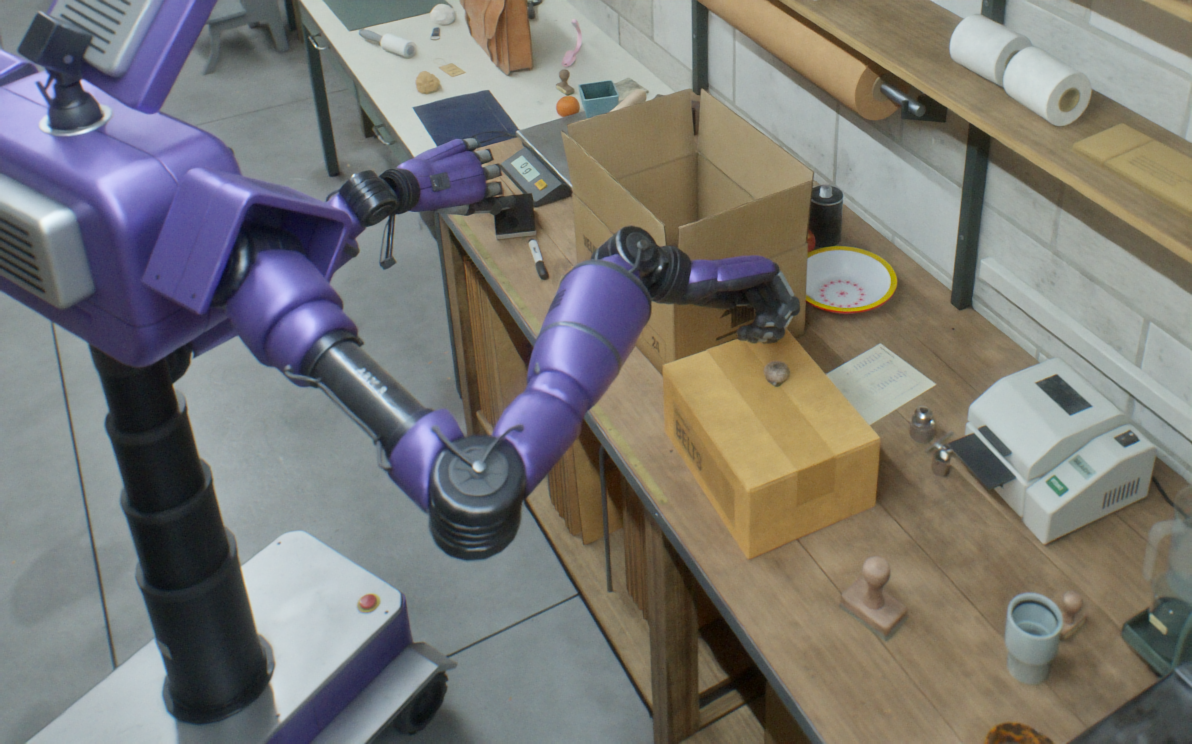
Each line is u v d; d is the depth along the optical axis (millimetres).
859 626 1822
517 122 3318
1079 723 1687
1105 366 2157
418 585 2946
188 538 2164
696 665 2350
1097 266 2157
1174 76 1906
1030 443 1979
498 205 2609
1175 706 1584
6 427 3403
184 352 2257
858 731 1674
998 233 2376
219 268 1646
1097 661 1773
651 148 2536
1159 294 2044
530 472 1559
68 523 3105
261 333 1642
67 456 3308
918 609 1850
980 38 2000
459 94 3457
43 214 1715
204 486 2178
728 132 2481
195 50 5496
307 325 1637
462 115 3347
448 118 3330
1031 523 1972
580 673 2740
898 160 2610
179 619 2218
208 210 1675
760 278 1973
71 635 2816
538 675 2735
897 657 1777
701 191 2634
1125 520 2006
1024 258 2326
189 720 2320
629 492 2553
